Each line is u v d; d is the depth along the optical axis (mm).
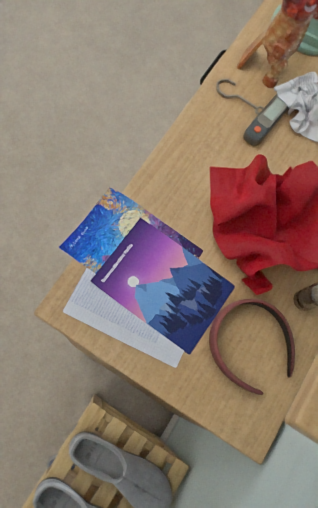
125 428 1059
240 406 733
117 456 1018
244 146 858
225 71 895
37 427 1526
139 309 748
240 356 754
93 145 1819
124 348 730
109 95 1887
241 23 2081
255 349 761
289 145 873
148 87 1924
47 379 1569
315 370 322
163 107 1909
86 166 1791
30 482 1481
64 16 1953
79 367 1594
